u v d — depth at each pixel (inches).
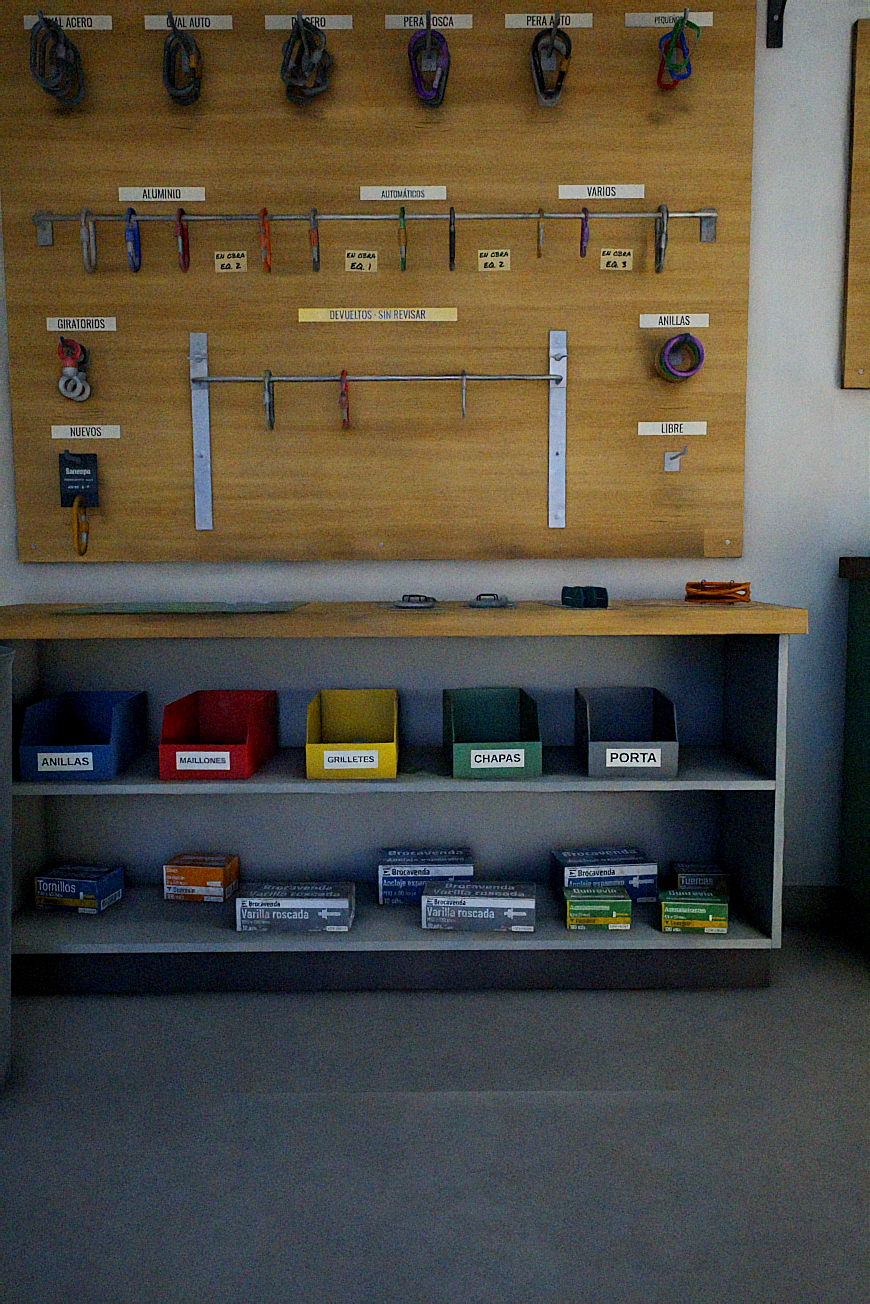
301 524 75.73
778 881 65.40
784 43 73.28
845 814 77.02
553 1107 53.60
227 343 74.47
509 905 67.15
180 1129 51.84
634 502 75.61
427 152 73.22
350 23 72.36
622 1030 62.12
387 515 75.68
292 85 71.50
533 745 65.95
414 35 69.87
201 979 68.00
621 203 73.58
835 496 76.34
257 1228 44.25
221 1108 53.74
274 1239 43.53
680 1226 44.21
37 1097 55.03
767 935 66.42
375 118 73.00
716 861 77.62
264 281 74.06
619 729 74.71
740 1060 58.44
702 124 73.07
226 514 75.65
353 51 72.56
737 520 75.75
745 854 71.21
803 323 75.13
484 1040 60.94
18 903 72.28
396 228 73.72
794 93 73.60
